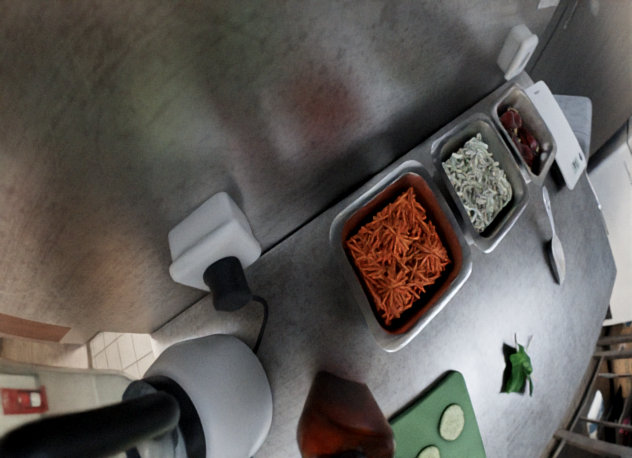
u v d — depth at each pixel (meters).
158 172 0.147
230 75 0.128
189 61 0.106
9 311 0.096
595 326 0.207
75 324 0.195
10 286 0.088
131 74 0.089
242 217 0.240
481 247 0.259
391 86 0.220
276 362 0.324
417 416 0.260
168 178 0.157
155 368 0.195
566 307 0.247
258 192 0.241
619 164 0.389
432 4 0.150
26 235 0.086
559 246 0.268
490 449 0.226
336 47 0.152
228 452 0.182
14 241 0.078
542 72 0.793
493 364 0.266
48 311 0.145
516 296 0.284
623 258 0.422
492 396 0.252
